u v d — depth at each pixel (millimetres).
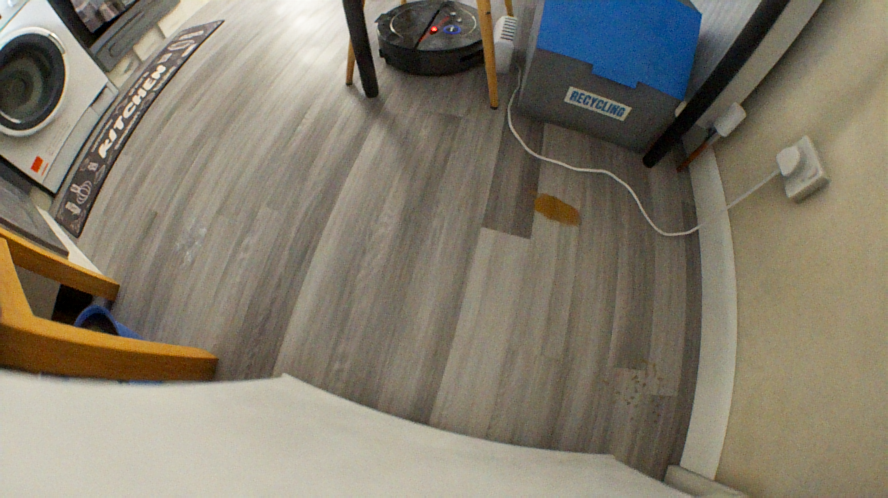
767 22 198
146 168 657
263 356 471
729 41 360
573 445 404
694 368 436
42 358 121
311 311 505
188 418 145
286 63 788
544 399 441
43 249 295
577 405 433
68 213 603
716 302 442
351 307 509
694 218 566
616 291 509
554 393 444
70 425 55
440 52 652
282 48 828
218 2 1132
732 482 223
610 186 598
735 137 450
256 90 745
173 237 565
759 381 275
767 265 330
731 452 263
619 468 278
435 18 713
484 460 279
